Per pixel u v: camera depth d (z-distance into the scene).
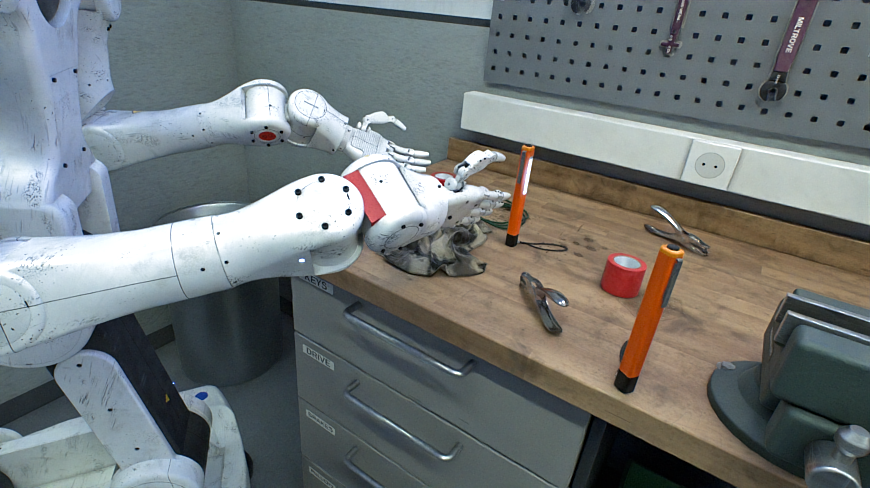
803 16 0.788
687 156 0.934
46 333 0.425
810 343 0.379
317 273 0.536
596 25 0.999
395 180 0.529
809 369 0.382
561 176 1.130
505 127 1.137
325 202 0.485
